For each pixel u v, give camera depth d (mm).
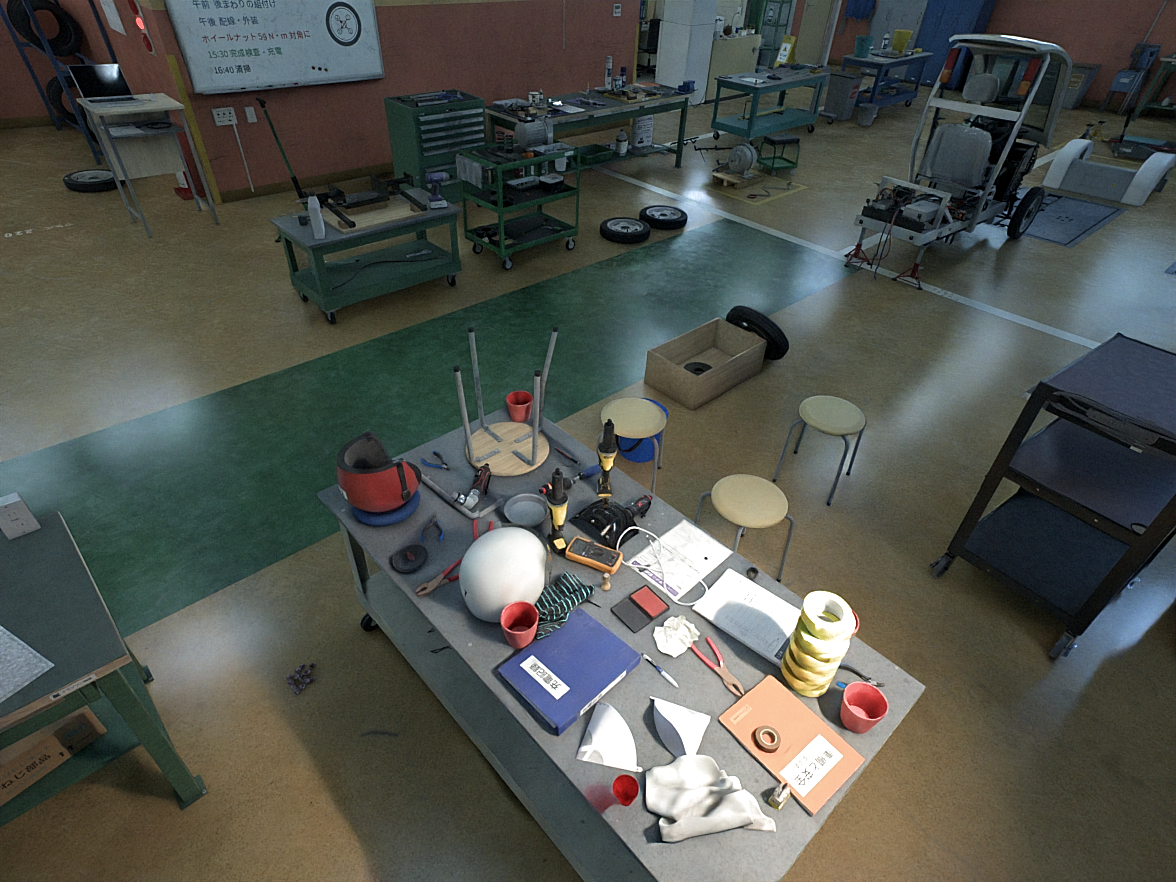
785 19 12913
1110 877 2196
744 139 9152
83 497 3314
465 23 7217
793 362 4608
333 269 4903
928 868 2176
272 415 3892
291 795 2265
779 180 7793
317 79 6493
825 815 1578
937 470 3754
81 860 2112
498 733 2212
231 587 2924
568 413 4031
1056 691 2698
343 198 4571
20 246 5473
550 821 2007
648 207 6637
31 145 7419
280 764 2342
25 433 3676
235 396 4022
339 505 2311
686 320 5019
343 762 2354
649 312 5094
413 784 2305
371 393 4107
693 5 9556
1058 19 11203
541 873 2111
